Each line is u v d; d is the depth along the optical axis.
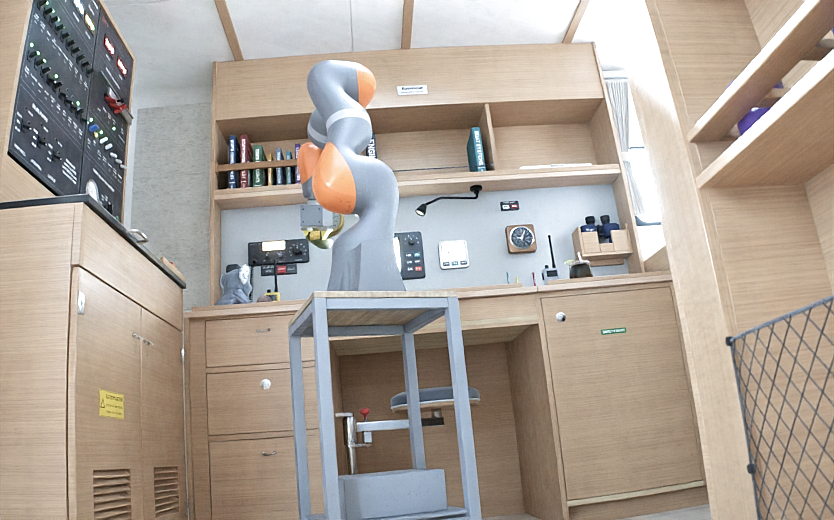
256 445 2.014
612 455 2.041
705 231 0.771
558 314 2.173
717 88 0.833
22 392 1.243
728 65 0.846
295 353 1.820
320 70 1.999
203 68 2.854
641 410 2.087
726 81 0.837
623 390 2.105
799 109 0.590
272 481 1.983
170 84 2.944
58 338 1.280
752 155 0.695
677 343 2.158
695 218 0.793
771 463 0.690
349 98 1.963
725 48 0.854
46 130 1.633
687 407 2.094
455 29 2.760
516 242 2.716
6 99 1.440
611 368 2.126
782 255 0.766
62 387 1.251
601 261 2.715
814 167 0.743
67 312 1.297
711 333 0.770
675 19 0.864
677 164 0.830
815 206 0.777
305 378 2.083
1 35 1.494
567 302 2.187
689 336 0.829
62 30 1.738
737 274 0.756
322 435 1.442
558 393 2.096
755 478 0.685
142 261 1.747
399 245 2.702
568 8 2.663
